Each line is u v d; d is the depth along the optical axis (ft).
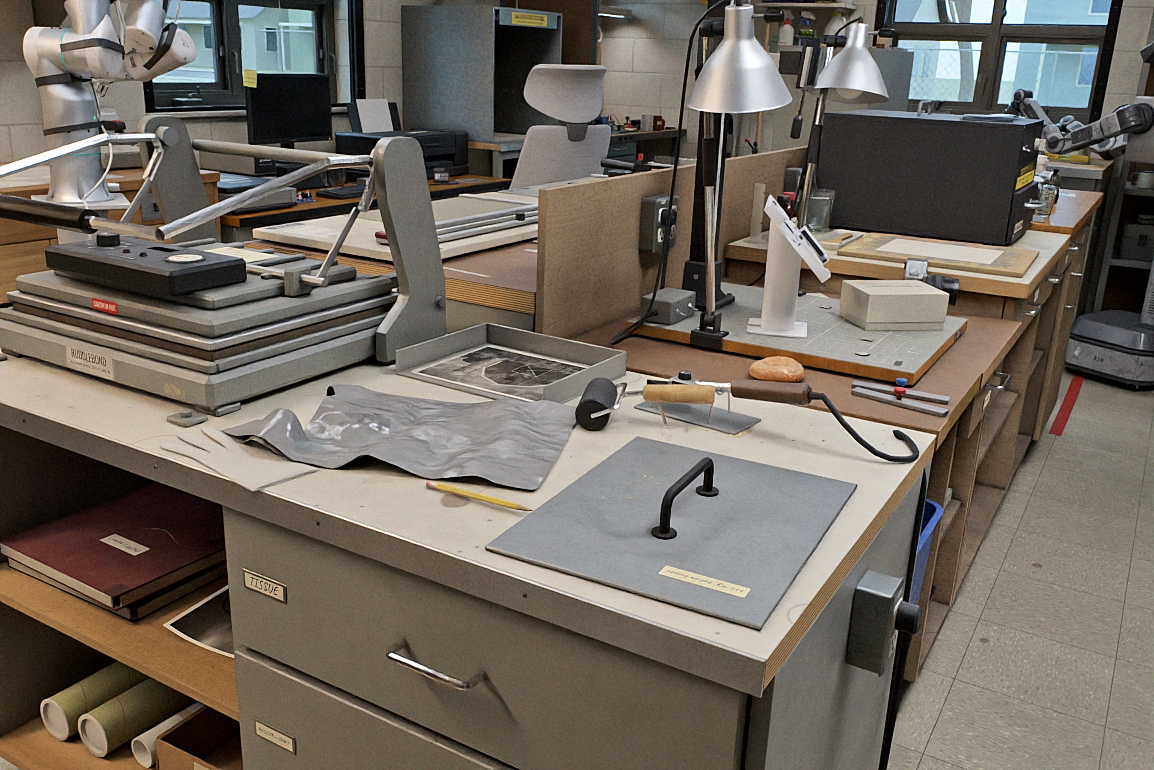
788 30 18.217
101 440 4.305
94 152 8.419
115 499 6.203
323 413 4.422
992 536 9.657
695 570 3.312
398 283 5.679
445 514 3.690
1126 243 15.863
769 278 5.952
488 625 3.464
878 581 3.789
